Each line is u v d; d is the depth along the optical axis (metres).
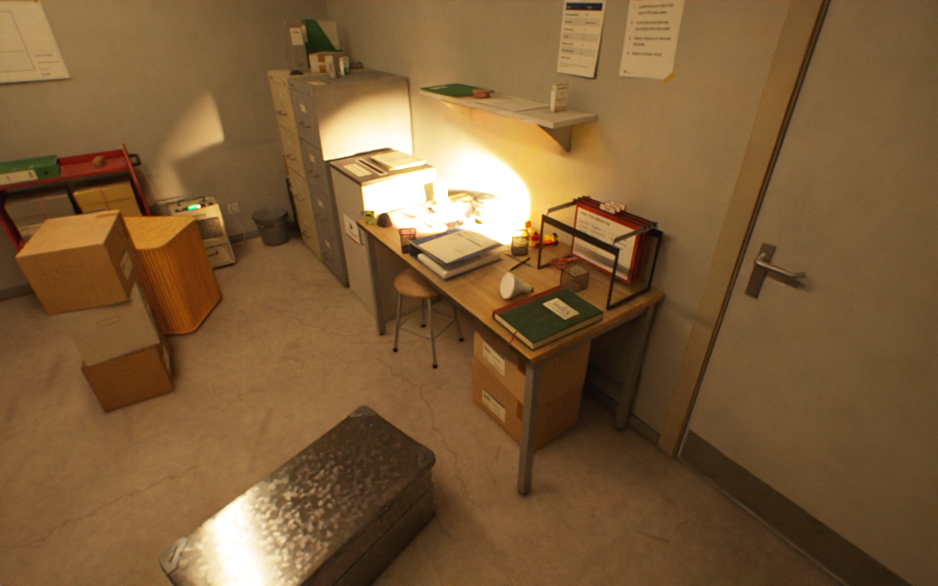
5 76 2.867
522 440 1.805
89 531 1.854
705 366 1.825
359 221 2.509
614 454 2.126
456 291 1.893
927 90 1.095
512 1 2.072
